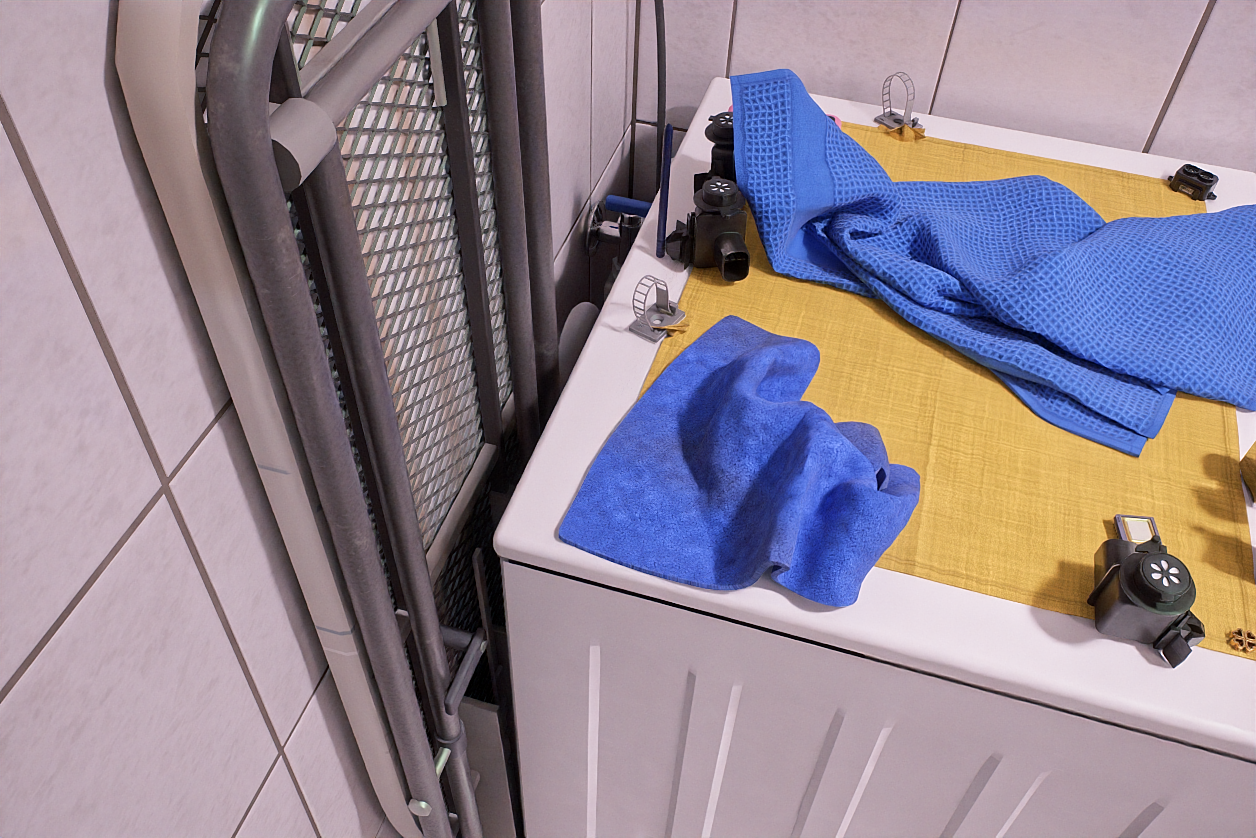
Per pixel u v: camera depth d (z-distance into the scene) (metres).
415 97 0.589
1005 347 0.764
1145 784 0.650
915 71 1.026
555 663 0.754
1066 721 0.627
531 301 0.780
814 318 0.815
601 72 0.991
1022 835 0.744
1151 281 0.807
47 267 0.370
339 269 0.472
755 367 0.701
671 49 1.083
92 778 0.466
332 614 0.598
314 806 0.723
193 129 0.382
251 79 0.372
